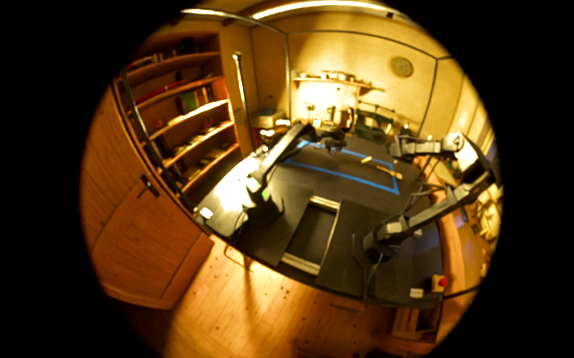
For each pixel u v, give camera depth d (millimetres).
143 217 528
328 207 578
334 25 658
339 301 885
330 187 680
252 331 713
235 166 1606
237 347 577
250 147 2165
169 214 740
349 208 539
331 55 1002
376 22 412
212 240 1264
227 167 1625
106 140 195
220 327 697
